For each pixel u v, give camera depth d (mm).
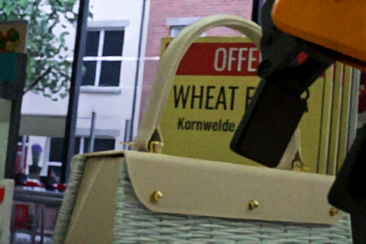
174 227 655
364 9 422
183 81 1060
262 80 478
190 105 1050
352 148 412
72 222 658
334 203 408
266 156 484
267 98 475
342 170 411
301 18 454
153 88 697
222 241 680
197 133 1039
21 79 4079
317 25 443
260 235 704
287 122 486
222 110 1029
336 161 1013
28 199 4026
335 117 992
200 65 1053
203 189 673
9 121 4078
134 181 636
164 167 655
